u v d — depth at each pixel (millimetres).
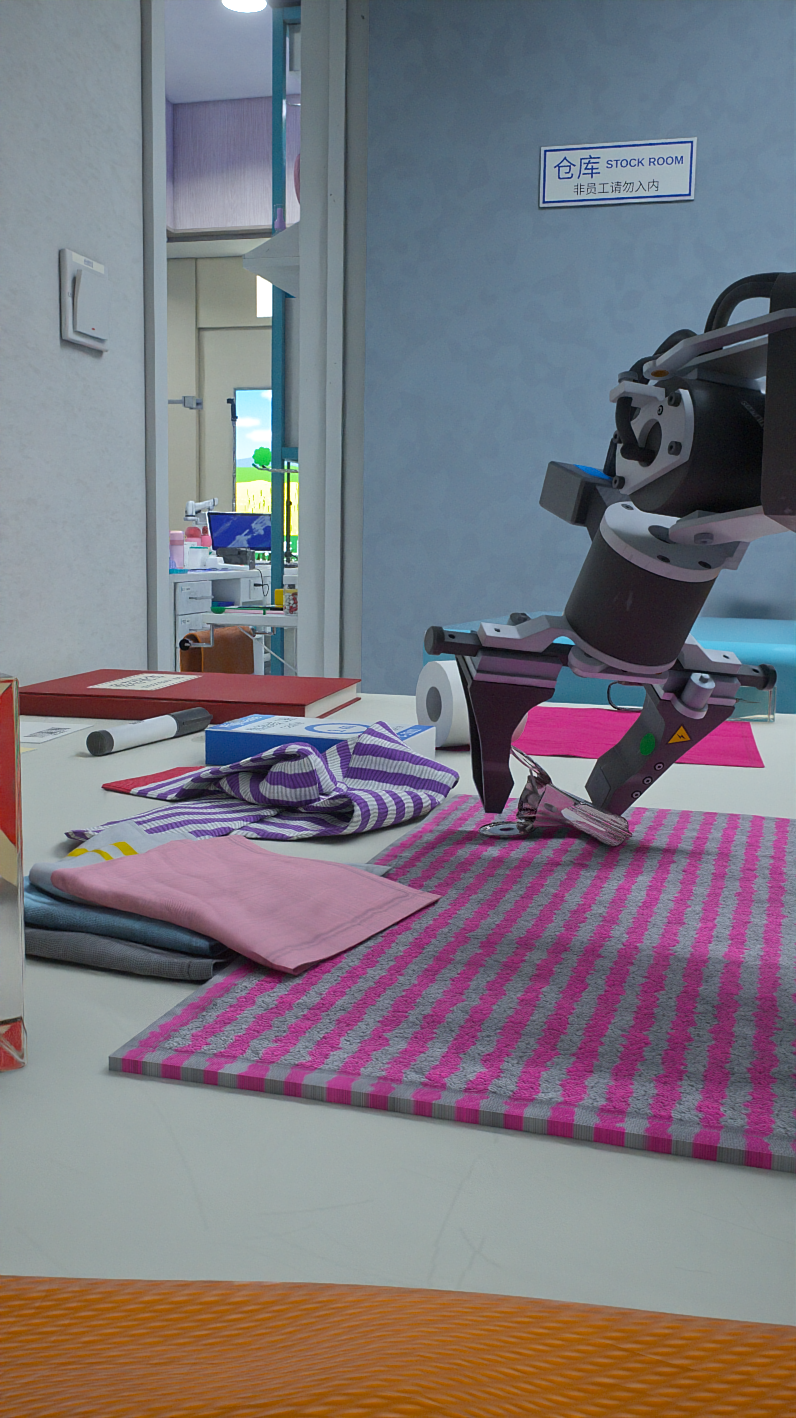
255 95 6415
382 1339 221
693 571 525
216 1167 296
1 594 1142
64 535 1244
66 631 1258
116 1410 198
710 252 2017
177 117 6563
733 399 501
